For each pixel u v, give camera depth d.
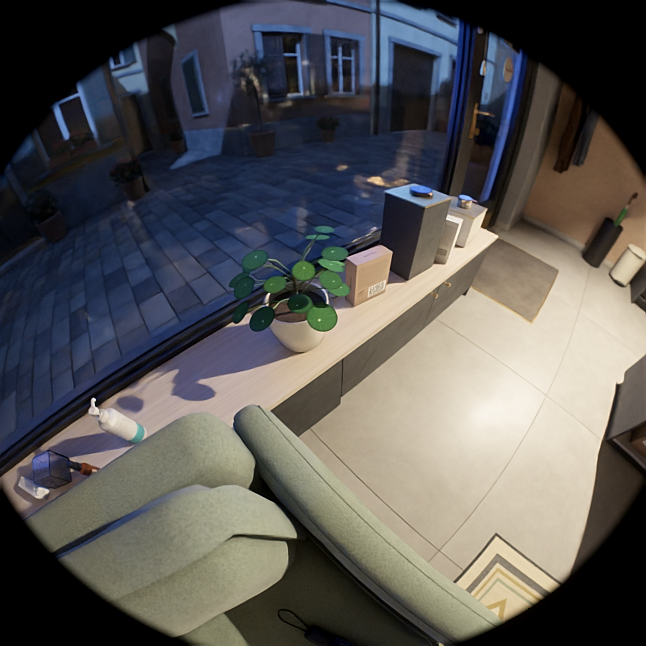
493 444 0.906
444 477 0.847
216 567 0.192
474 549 0.650
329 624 0.303
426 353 1.224
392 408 1.052
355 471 0.892
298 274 0.462
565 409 0.954
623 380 0.911
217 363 0.695
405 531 0.732
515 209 1.890
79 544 0.203
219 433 0.345
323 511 0.343
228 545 0.214
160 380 0.662
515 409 0.993
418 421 1.006
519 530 0.661
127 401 0.617
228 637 0.273
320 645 0.254
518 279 1.576
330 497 0.358
